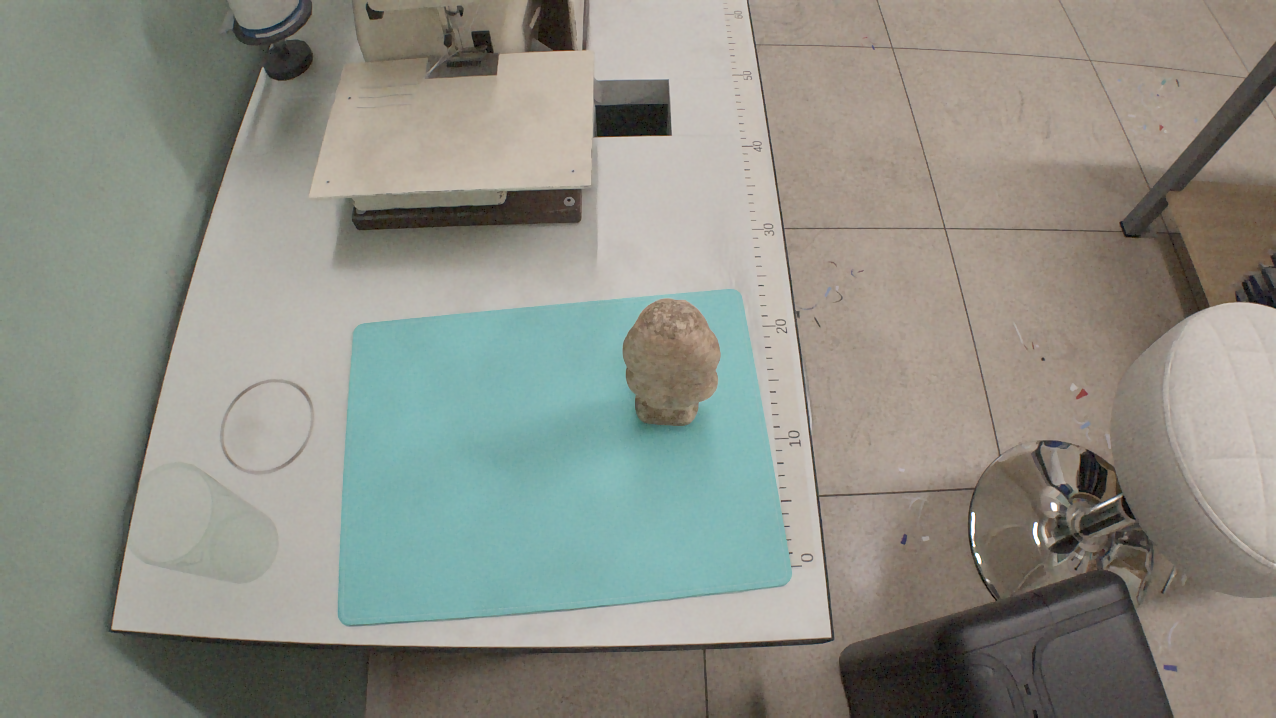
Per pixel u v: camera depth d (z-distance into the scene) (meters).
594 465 0.547
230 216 0.654
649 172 0.673
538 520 0.528
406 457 0.549
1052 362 1.431
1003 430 1.367
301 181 0.672
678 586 0.508
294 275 0.625
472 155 0.567
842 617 1.219
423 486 0.539
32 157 0.440
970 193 1.620
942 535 1.279
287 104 0.718
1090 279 1.521
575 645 0.493
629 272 0.625
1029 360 1.433
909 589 1.238
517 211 0.630
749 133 0.695
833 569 1.255
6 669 0.397
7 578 0.409
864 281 1.513
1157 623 1.198
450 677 1.173
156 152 0.591
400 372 0.580
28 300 0.442
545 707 1.155
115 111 0.530
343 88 0.603
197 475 0.543
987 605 0.775
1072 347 1.447
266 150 0.690
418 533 0.523
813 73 1.783
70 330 0.486
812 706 1.155
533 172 0.559
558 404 0.568
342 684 0.969
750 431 0.559
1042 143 1.695
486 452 0.551
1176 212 1.394
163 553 0.515
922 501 1.307
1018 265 1.535
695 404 0.553
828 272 1.522
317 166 0.564
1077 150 1.688
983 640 0.733
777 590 0.510
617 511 0.532
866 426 1.372
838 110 1.727
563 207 0.631
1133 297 1.502
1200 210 1.391
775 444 0.558
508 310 0.605
